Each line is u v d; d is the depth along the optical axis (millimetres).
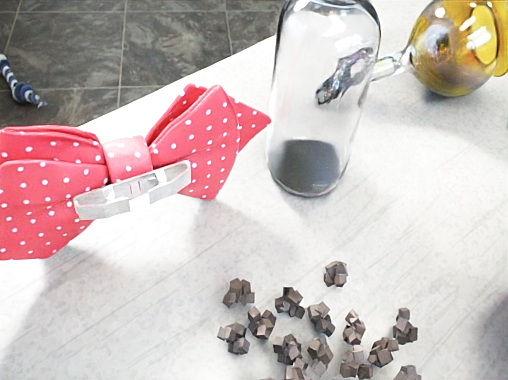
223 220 200
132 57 1726
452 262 198
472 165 233
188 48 1787
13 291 173
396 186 221
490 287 193
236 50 1807
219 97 168
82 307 172
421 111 254
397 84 266
